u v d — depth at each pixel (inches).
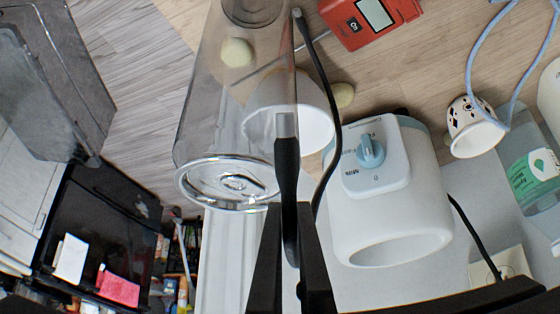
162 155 75.16
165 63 59.61
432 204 11.14
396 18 11.72
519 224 13.51
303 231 3.37
